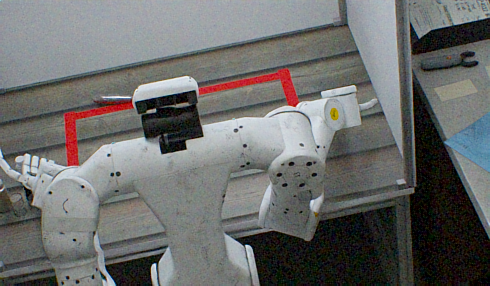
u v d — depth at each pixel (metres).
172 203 2.228
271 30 3.305
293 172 2.218
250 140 2.186
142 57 3.295
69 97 3.218
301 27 3.314
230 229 2.757
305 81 3.131
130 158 2.182
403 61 2.518
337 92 2.668
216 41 3.299
